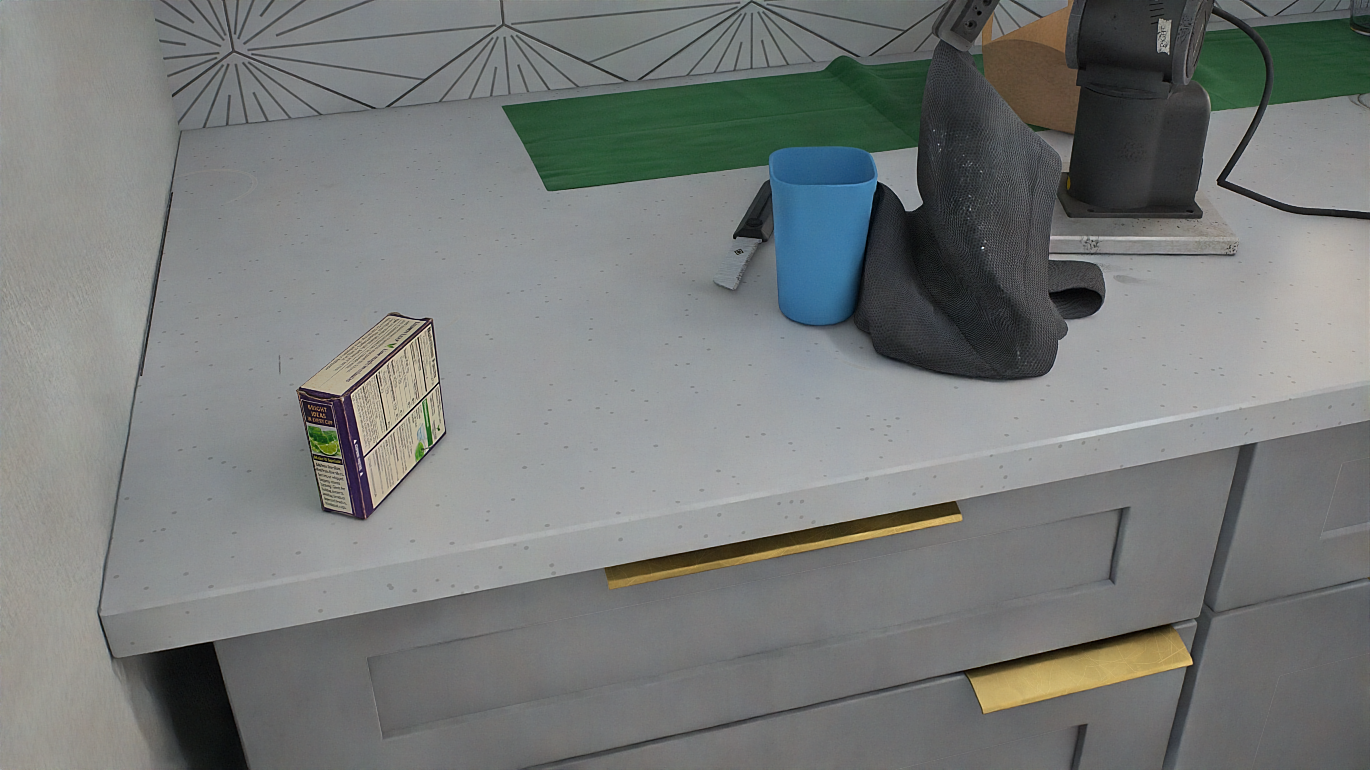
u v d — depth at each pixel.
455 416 0.730
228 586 0.605
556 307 0.843
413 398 0.671
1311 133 1.092
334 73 1.164
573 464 0.687
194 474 0.686
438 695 0.714
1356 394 0.745
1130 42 0.861
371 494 0.646
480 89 1.207
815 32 1.270
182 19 1.106
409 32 1.164
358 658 0.678
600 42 1.216
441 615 0.679
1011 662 0.822
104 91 0.816
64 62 0.708
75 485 0.591
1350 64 1.252
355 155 1.090
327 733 0.698
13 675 0.459
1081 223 0.907
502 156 1.080
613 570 0.672
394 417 0.656
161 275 0.897
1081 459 0.710
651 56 1.236
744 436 0.707
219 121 1.157
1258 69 1.242
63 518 0.561
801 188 0.753
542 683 0.730
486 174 1.046
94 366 0.668
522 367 0.776
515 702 0.732
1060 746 0.888
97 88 0.794
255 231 0.958
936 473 0.686
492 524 0.643
